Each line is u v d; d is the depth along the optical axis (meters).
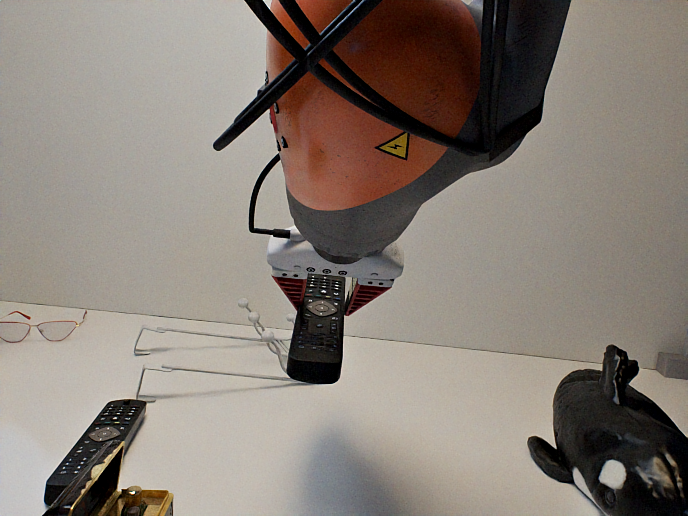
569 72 0.932
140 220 1.099
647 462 0.516
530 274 1.000
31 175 1.118
